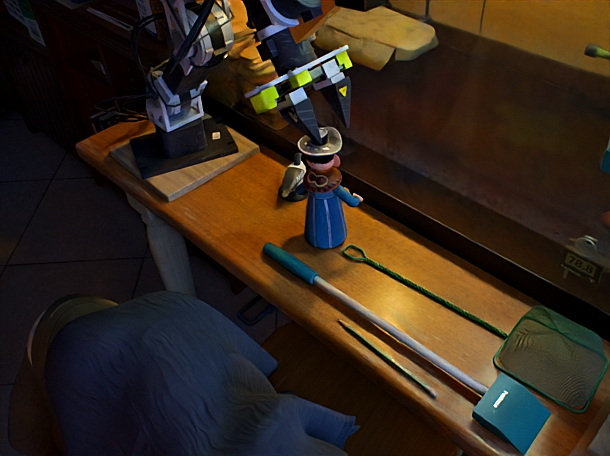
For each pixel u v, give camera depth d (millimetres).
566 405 722
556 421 711
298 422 546
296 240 956
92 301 681
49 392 602
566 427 705
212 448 517
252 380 623
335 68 768
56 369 581
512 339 749
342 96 766
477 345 796
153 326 581
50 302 1838
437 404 731
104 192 2250
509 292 867
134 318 588
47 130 2414
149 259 1975
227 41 873
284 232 971
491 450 685
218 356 586
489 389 723
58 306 661
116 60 1697
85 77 2053
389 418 1048
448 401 733
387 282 885
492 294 864
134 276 1918
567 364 772
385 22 1237
